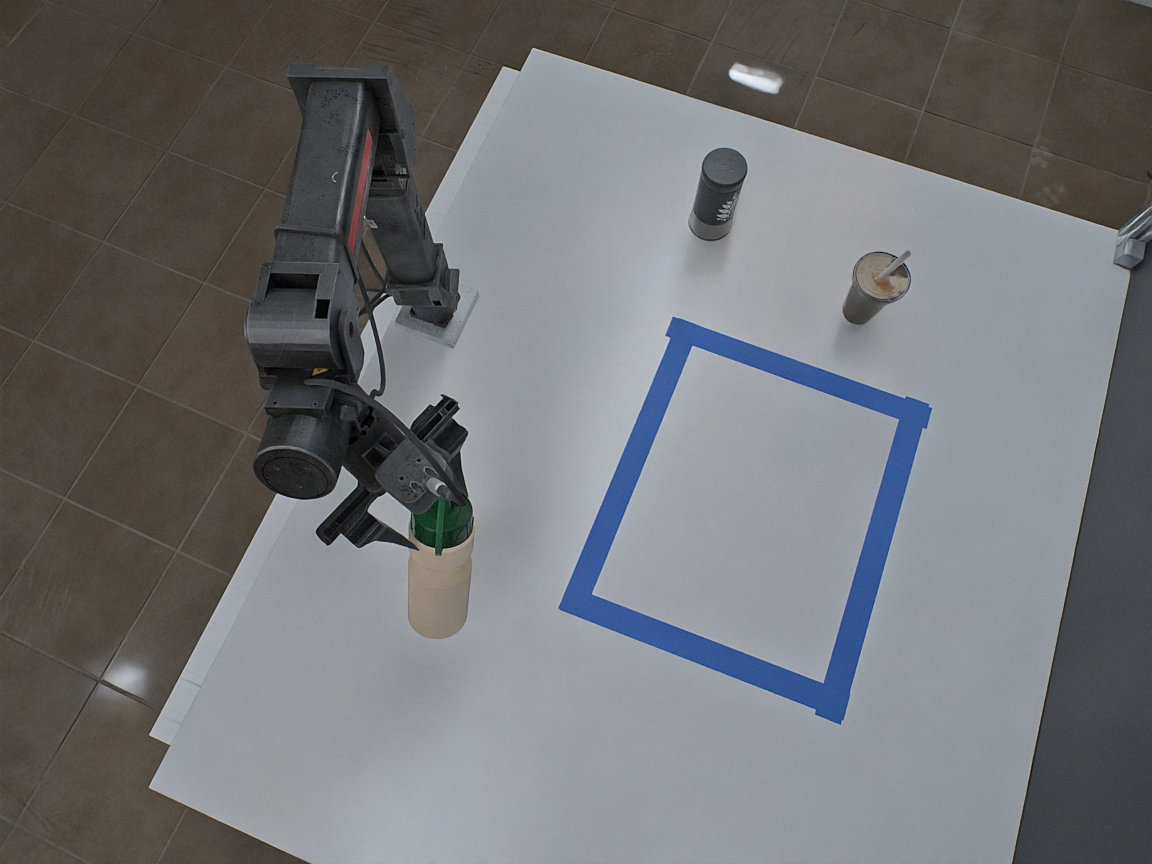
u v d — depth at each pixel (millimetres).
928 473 1034
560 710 946
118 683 1651
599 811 911
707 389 1074
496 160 1193
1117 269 1127
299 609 985
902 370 1080
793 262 1134
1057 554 1000
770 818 907
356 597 989
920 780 919
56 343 1898
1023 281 1122
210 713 947
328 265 581
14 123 2101
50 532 1753
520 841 901
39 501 1775
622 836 902
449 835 904
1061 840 824
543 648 968
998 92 2109
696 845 899
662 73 2137
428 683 956
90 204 2020
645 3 2214
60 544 1744
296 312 566
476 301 1115
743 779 920
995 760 925
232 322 1912
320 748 934
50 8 2224
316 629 977
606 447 1049
